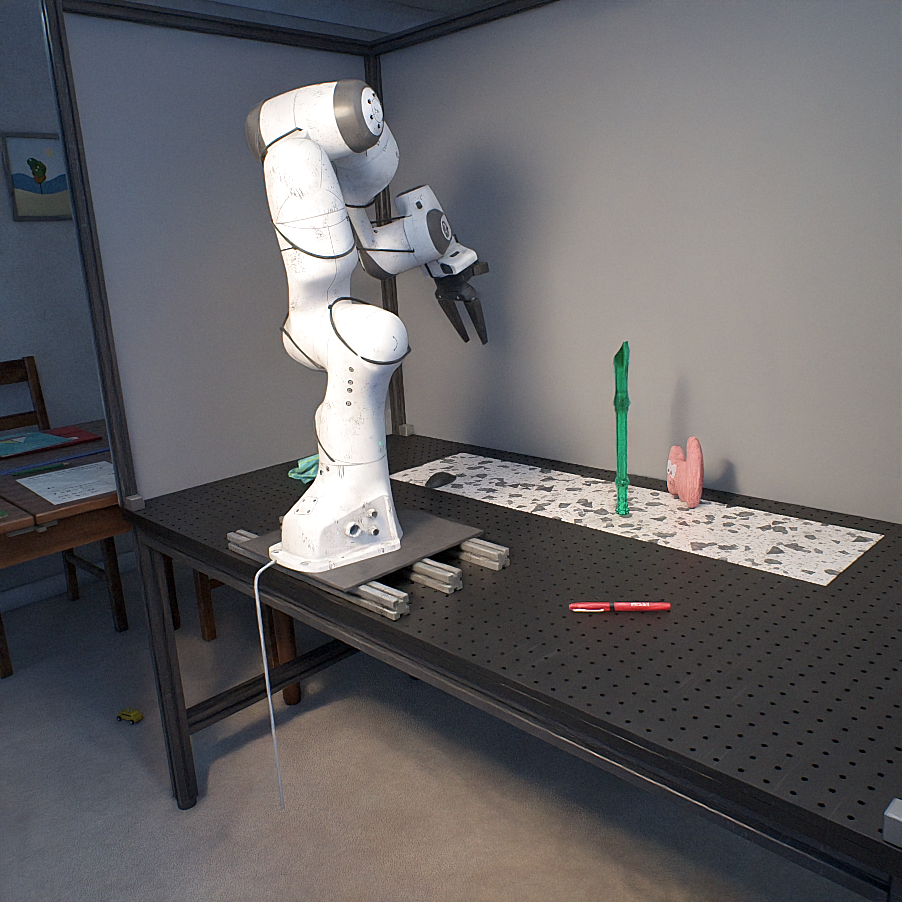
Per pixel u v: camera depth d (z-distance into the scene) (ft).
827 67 4.313
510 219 6.031
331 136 3.900
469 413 6.763
